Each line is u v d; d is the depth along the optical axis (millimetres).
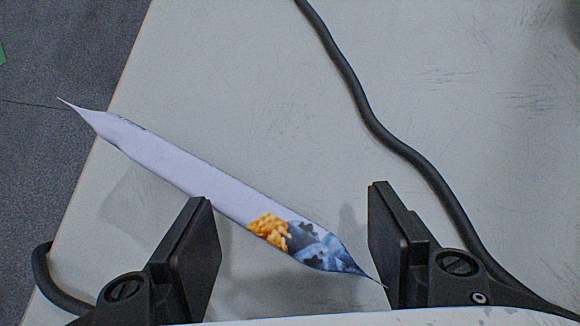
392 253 89
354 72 183
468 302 62
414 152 161
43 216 999
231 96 195
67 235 182
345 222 162
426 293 75
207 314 157
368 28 197
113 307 70
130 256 172
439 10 193
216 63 205
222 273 163
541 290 140
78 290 171
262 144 182
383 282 103
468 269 71
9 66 1227
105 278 171
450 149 166
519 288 136
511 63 176
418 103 176
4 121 1144
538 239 147
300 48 199
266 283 158
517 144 162
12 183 1055
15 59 1235
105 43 1193
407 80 182
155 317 77
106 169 192
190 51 211
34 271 166
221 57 206
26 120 1131
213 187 121
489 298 63
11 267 960
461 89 175
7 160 1088
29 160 1075
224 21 215
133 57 217
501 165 160
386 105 179
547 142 160
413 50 187
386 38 193
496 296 69
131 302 71
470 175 160
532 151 160
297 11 209
